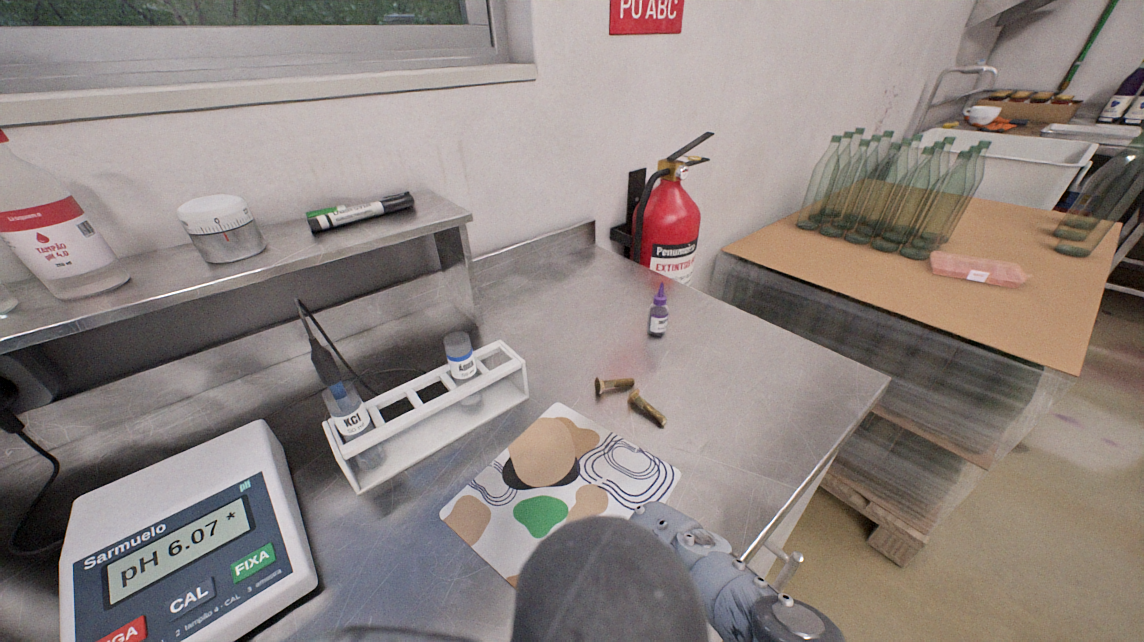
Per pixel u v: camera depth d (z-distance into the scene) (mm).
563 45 692
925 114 2001
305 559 343
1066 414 1611
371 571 362
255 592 320
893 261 1159
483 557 367
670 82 887
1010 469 1417
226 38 502
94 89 435
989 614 1068
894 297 1001
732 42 958
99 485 443
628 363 585
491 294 759
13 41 410
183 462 390
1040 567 1157
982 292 1009
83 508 353
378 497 421
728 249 1256
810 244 1269
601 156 854
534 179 772
